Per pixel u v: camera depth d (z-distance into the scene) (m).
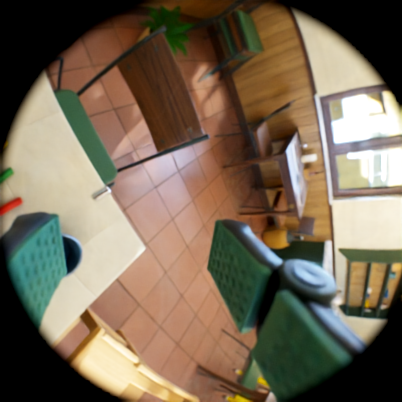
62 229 0.325
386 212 2.175
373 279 2.775
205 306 1.808
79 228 0.350
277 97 2.147
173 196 1.544
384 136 1.864
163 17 1.071
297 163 1.962
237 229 0.067
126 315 1.159
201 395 1.675
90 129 0.630
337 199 2.494
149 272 1.326
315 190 2.547
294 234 3.143
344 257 2.874
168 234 1.484
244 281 0.054
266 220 3.225
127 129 1.234
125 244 0.428
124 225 0.428
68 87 0.924
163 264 1.430
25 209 0.277
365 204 2.279
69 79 0.924
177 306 1.519
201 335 1.738
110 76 1.129
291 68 1.899
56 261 0.056
